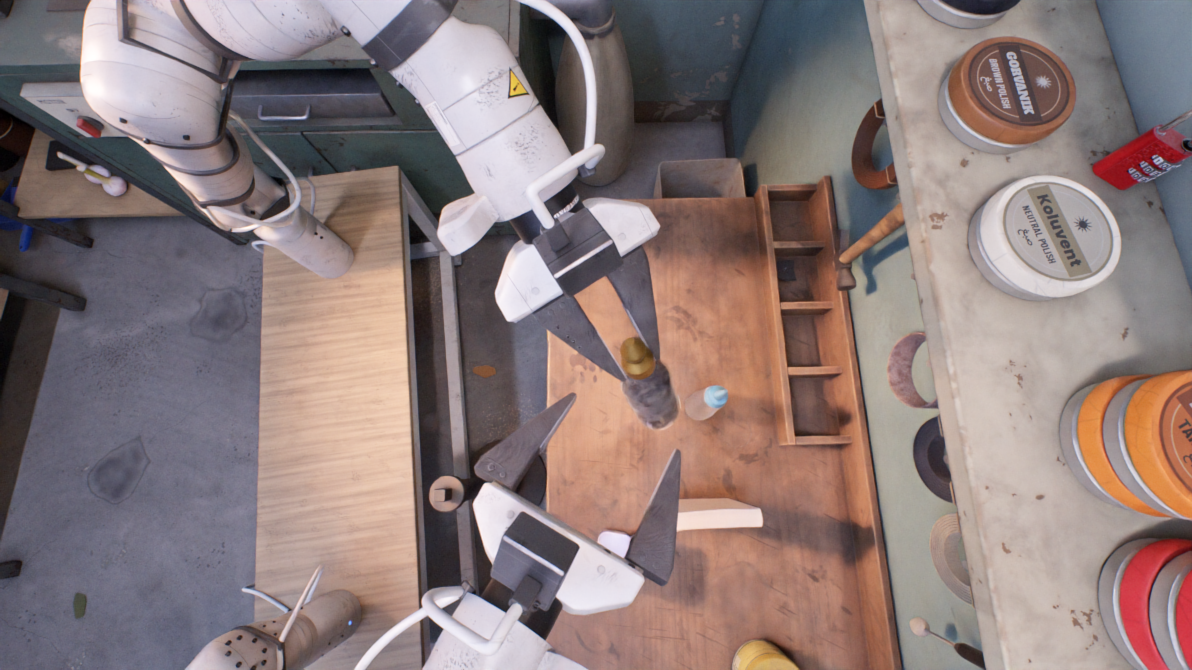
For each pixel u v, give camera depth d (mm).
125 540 1424
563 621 821
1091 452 312
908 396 609
